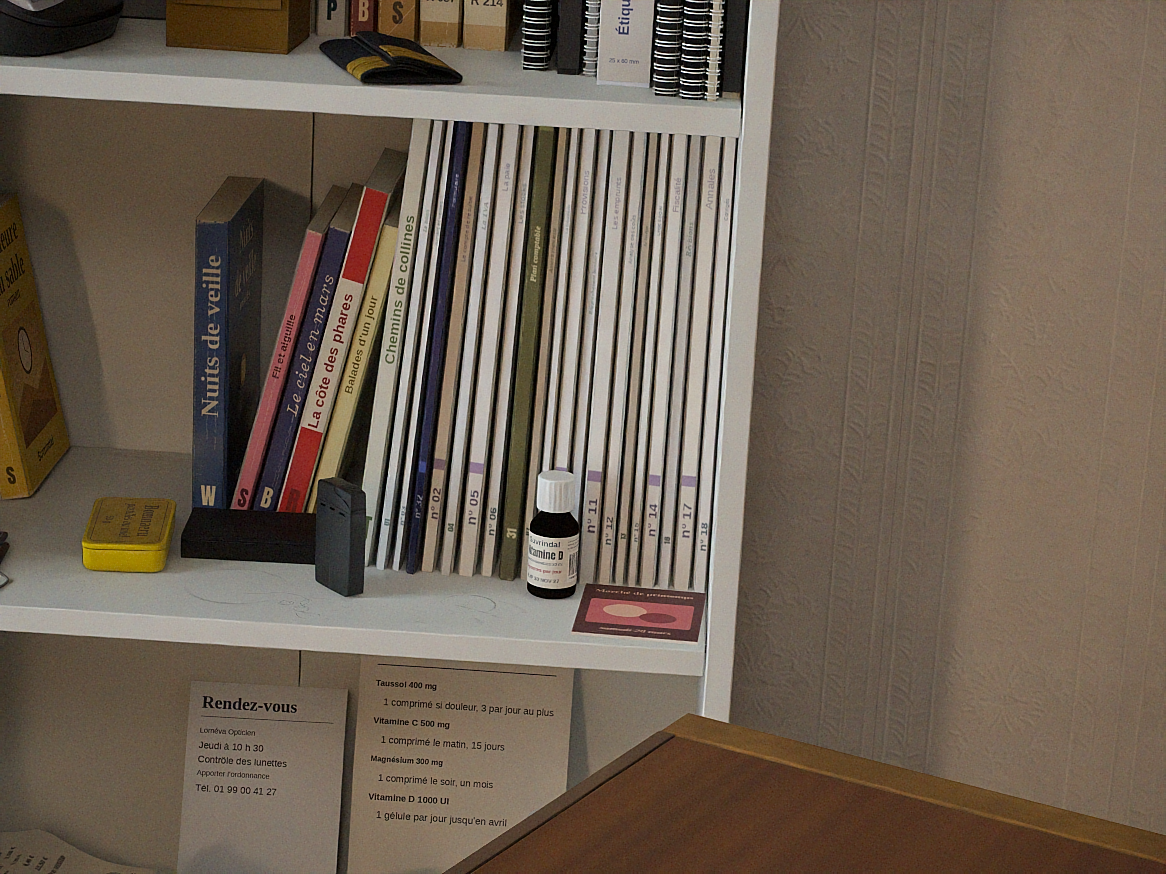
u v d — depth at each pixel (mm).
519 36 1813
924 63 1946
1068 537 2035
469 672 2043
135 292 1988
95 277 1987
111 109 1953
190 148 1958
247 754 2057
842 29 1943
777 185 1974
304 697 2061
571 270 1751
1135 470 2019
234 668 2063
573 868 805
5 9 1636
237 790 2054
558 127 1728
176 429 2014
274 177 1961
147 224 1974
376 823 2041
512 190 1737
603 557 1796
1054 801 2091
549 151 1724
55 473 1959
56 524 1859
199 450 1868
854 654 2067
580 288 1751
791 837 832
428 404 1772
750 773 875
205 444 1867
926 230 1978
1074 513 2030
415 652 1711
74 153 1963
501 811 2039
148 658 2064
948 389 2009
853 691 2075
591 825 833
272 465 1867
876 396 2013
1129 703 2067
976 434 2017
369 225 1809
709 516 1787
